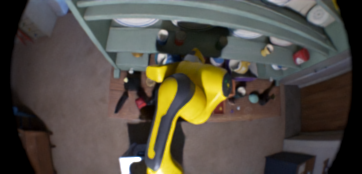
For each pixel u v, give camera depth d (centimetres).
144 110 96.2
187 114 41.2
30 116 134.8
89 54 183.8
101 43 61.0
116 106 94.0
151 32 72.0
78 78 175.2
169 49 71.5
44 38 175.6
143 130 175.7
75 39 184.5
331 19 47.9
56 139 151.6
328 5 25.5
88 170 152.0
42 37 175.1
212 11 46.3
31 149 88.4
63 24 185.6
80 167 150.5
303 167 115.0
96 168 155.0
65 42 181.1
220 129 188.6
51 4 154.7
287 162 137.8
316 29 57.1
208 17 45.6
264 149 190.7
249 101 107.4
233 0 49.0
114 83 96.7
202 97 42.8
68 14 190.1
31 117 147.2
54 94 164.2
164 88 39.1
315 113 175.9
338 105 125.7
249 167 182.5
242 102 106.4
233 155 183.6
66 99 166.7
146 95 98.3
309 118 188.8
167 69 54.1
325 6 25.4
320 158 111.4
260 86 111.2
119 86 96.8
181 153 176.1
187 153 177.0
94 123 167.7
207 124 187.7
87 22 44.1
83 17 40.4
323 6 25.9
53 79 167.8
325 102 155.7
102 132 167.2
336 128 121.7
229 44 76.6
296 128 205.6
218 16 46.2
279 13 51.3
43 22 149.3
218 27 77.8
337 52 49.2
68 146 153.7
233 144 186.7
